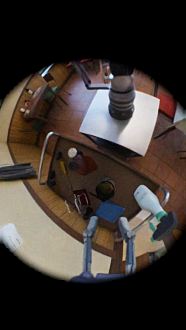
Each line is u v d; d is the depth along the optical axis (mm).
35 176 680
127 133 406
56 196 597
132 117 366
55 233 302
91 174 423
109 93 241
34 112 819
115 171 366
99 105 436
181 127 234
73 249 251
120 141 436
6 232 134
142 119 340
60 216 433
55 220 370
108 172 382
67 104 1276
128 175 341
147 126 338
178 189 675
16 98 593
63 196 552
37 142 1847
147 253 893
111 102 292
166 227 77
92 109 464
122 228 70
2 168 387
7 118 710
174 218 72
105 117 441
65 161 486
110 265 186
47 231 288
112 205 382
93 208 455
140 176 316
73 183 486
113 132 443
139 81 561
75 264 171
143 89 605
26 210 324
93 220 92
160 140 752
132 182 337
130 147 416
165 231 73
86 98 1091
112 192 353
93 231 69
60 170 518
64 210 500
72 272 125
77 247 270
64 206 538
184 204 587
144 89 596
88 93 1047
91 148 378
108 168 379
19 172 504
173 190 728
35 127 1198
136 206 340
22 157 857
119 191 372
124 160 1059
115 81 147
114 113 373
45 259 142
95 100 437
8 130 876
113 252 268
